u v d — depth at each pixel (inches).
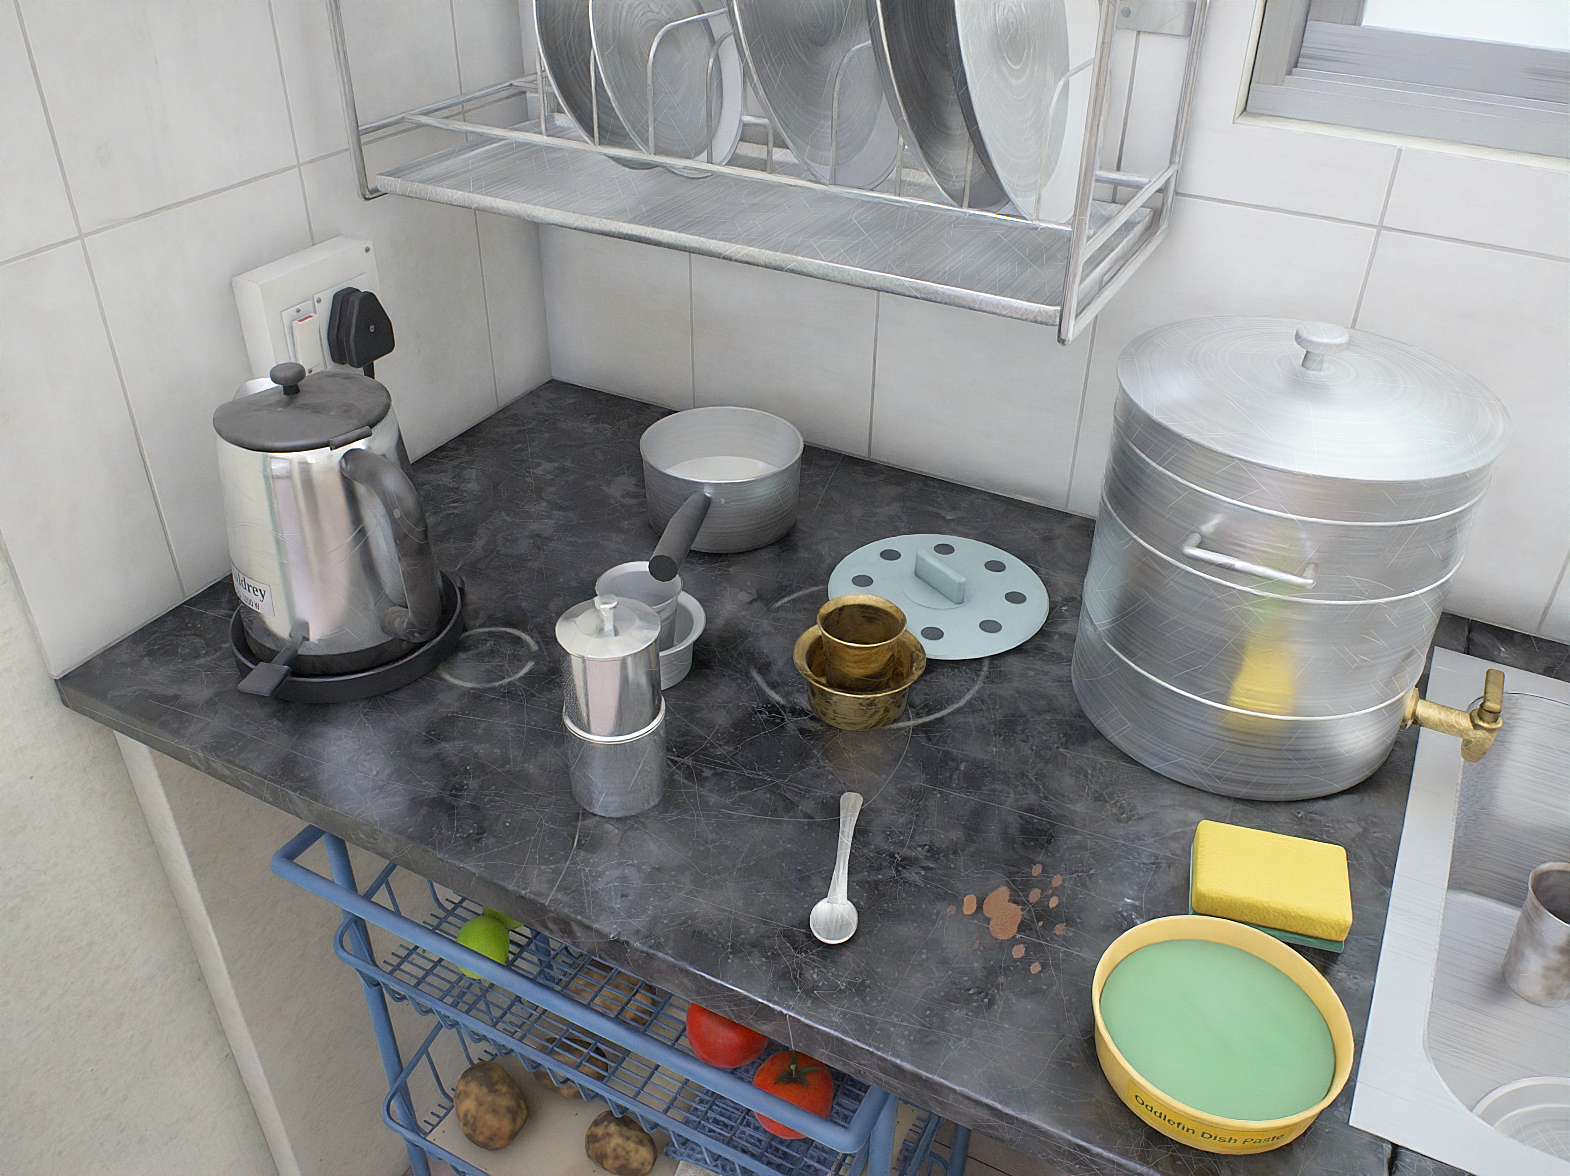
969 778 34.26
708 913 30.15
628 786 32.16
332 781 33.62
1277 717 31.93
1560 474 37.57
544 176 41.83
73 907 40.01
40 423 34.27
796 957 29.11
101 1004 42.09
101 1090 43.07
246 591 35.52
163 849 42.13
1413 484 28.30
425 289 46.33
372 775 33.85
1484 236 35.46
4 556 34.71
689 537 37.40
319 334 40.70
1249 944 28.28
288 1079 49.61
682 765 34.46
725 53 41.31
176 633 38.94
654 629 30.73
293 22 37.97
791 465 42.82
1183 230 39.34
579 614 31.00
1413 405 30.24
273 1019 47.85
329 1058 51.65
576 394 53.53
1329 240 37.47
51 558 35.70
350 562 34.81
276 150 38.75
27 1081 40.13
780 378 49.22
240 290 38.60
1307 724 32.06
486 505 45.75
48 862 38.71
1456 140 36.16
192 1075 46.93
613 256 50.10
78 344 34.64
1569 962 36.38
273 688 34.37
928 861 31.69
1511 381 36.97
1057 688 37.59
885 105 39.24
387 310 44.91
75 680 36.91
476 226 47.84
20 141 31.63
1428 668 38.75
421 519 32.89
